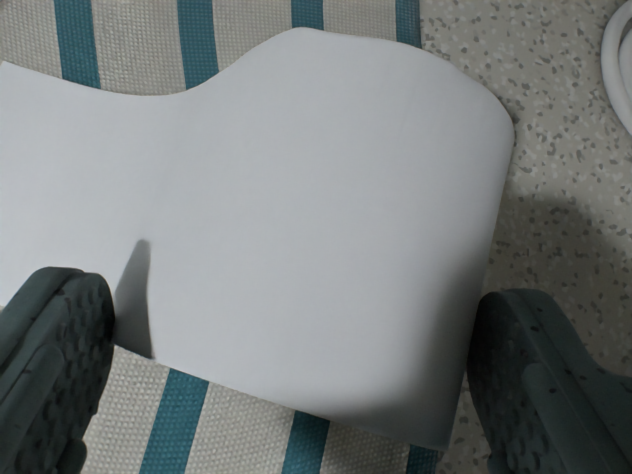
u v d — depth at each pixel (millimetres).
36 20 155
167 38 164
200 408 140
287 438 143
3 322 75
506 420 88
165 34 164
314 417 146
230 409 142
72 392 83
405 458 149
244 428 141
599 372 74
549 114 194
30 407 64
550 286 176
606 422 66
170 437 136
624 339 178
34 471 70
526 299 89
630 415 67
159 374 140
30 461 70
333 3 180
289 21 175
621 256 186
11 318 75
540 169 187
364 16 182
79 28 157
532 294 91
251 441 141
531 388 74
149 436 135
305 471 142
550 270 177
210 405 141
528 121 191
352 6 182
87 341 88
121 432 134
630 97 200
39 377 67
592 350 174
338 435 146
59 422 78
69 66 154
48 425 75
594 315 177
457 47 191
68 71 153
